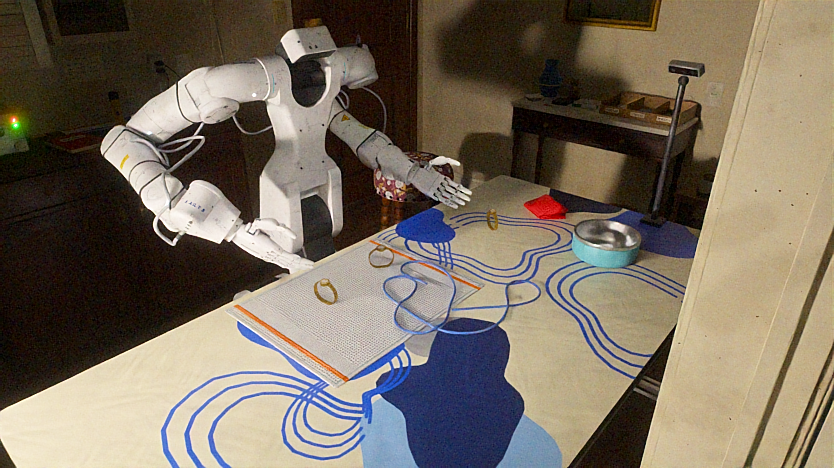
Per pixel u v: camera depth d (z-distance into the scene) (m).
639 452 1.876
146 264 2.342
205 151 2.394
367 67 1.527
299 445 0.892
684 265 1.429
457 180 4.012
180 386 1.013
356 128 1.701
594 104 3.019
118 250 2.241
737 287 0.677
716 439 0.764
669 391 0.798
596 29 3.000
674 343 0.771
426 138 4.097
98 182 2.098
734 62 2.621
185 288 2.520
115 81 2.407
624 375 1.048
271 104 1.408
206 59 2.687
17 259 1.974
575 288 1.325
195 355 1.092
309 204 1.599
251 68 1.278
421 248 1.503
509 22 3.332
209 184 1.128
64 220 2.048
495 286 1.331
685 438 0.797
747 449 0.726
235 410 0.960
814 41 0.548
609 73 3.033
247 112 2.943
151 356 1.088
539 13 3.186
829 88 0.552
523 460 0.868
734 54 2.610
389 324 1.184
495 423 0.937
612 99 2.910
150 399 0.983
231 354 1.096
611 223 1.507
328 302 1.254
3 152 1.960
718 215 0.672
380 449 0.886
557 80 3.107
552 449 0.888
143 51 2.458
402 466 0.856
